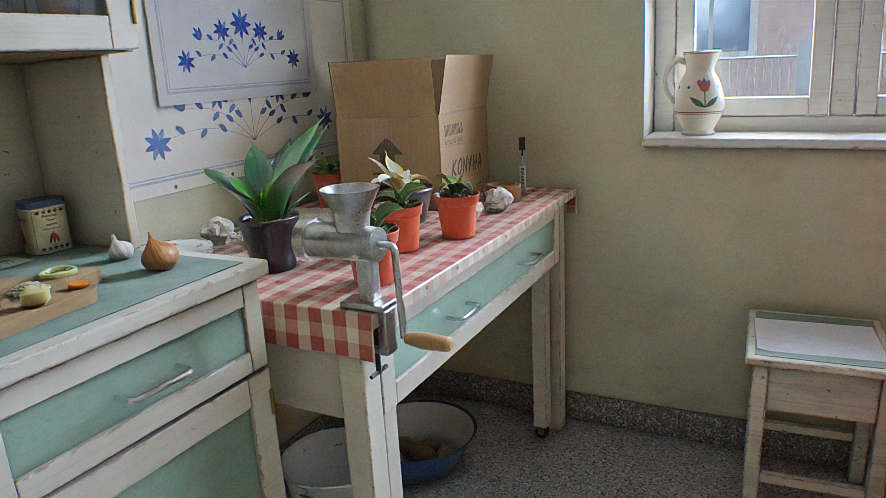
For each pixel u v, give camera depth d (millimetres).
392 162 1668
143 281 975
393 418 1231
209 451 1009
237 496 1069
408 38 2148
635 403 2099
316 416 2113
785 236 1786
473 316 1477
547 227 1900
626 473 1907
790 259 1795
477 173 1962
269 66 1800
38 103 1192
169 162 1537
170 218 1556
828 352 1539
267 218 1284
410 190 1356
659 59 1953
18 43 888
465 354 2353
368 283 1051
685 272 1934
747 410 1950
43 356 743
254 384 1079
